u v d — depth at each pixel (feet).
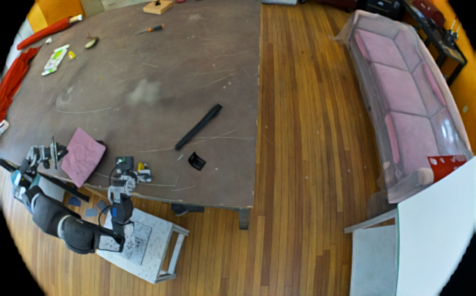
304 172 6.129
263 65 7.988
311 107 7.132
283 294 4.614
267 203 5.751
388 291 3.738
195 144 3.329
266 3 10.298
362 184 5.914
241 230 5.430
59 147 2.654
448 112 4.635
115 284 4.537
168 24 4.830
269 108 7.100
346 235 5.264
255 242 5.285
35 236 4.790
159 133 3.417
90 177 3.055
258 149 6.458
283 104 7.174
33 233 4.826
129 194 2.327
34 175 2.274
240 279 4.834
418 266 2.052
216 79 3.908
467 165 1.523
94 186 3.048
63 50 4.729
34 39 5.381
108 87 3.919
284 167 6.204
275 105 7.154
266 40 8.700
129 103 3.707
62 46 4.957
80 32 5.191
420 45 5.877
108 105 3.706
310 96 7.341
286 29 9.125
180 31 4.649
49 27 5.241
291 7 10.167
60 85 4.084
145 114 3.588
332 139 6.596
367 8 9.023
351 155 6.345
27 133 3.467
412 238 2.427
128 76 4.027
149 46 4.442
